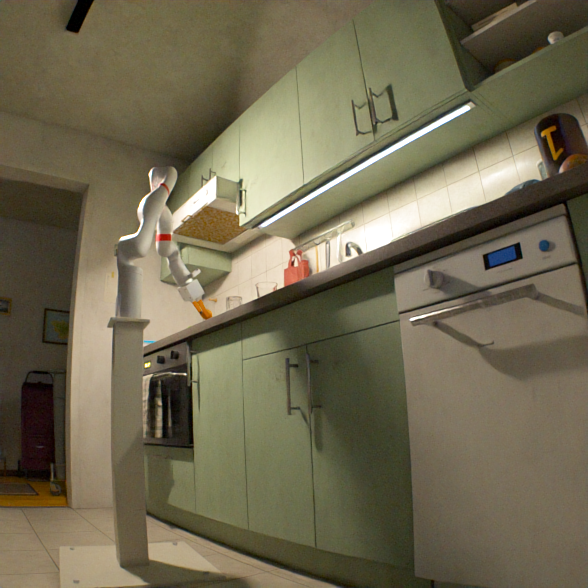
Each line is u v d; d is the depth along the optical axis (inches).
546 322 30.98
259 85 102.15
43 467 132.20
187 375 72.90
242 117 95.00
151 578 47.04
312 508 48.65
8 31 73.70
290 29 84.94
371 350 45.32
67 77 91.32
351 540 43.40
